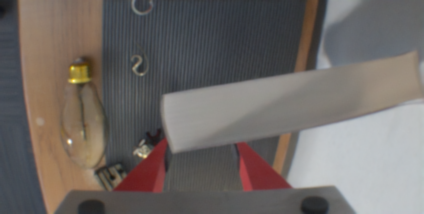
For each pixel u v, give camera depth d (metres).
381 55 0.290
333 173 0.373
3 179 1.301
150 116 0.395
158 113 0.395
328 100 0.141
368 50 0.311
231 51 0.377
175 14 0.348
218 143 0.138
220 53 0.376
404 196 0.250
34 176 1.321
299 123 0.140
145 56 0.359
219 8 0.353
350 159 0.340
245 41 0.374
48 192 0.423
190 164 0.435
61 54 0.347
